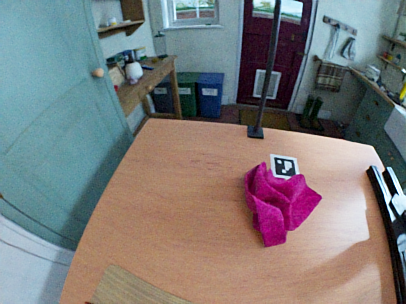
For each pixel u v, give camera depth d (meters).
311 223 0.326
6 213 0.172
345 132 1.620
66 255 0.334
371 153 0.469
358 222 0.296
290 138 0.544
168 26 1.675
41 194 0.292
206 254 0.303
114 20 0.832
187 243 0.321
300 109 2.021
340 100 1.731
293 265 0.265
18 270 0.150
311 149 0.501
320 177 0.418
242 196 0.398
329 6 0.924
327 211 0.340
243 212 0.367
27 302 0.132
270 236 0.282
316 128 1.821
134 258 0.294
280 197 0.323
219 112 1.951
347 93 1.616
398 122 0.698
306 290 0.218
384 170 0.398
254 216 0.348
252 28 1.453
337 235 0.289
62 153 0.370
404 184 0.615
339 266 0.233
